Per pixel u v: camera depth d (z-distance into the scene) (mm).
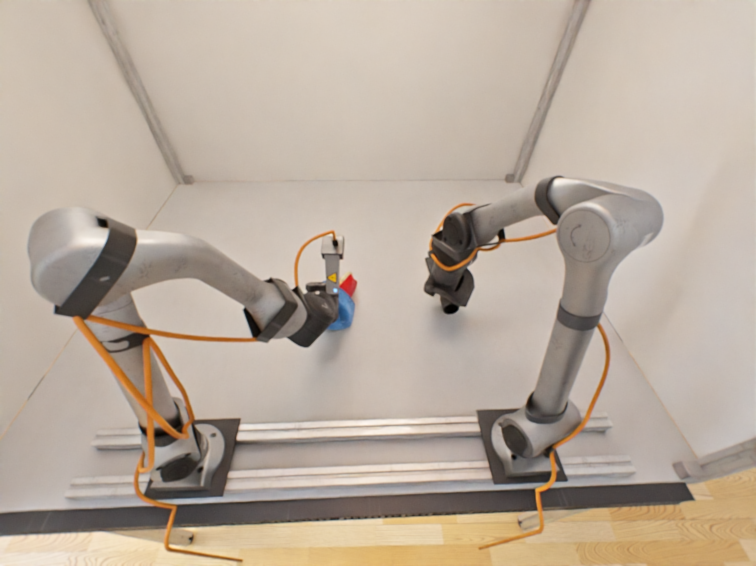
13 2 677
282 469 583
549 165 1117
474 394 716
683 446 651
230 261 371
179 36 949
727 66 572
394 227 1111
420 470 588
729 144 571
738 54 555
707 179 608
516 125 1178
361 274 958
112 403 688
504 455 584
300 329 501
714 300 600
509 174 1314
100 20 893
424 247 1044
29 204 702
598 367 766
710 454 585
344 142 1198
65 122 792
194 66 1005
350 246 1041
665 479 611
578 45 958
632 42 769
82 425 657
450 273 606
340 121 1143
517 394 718
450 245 545
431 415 683
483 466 592
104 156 910
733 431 573
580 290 360
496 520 1296
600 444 650
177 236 316
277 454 628
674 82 669
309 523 1278
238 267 382
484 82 1071
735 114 561
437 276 685
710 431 612
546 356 449
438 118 1149
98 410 678
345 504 578
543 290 928
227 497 579
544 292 923
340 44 979
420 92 1085
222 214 1143
